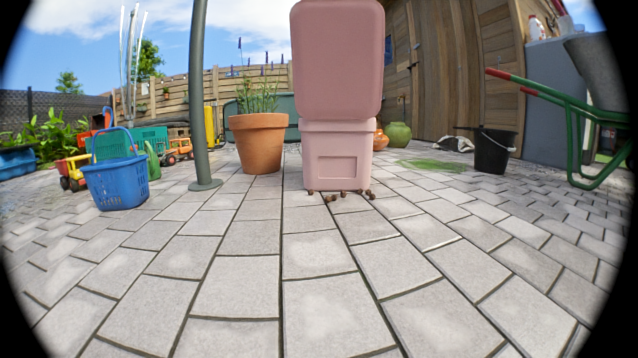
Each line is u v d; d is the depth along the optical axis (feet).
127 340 0.235
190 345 0.298
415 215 1.040
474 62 3.509
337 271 0.640
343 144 1.379
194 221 0.980
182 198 1.322
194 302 0.449
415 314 0.402
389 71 8.067
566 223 0.516
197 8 1.177
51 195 0.994
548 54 1.537
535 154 2.291
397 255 0.690
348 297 0.510
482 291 0.401
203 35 1.319
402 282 0.541
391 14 6.782
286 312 0.456
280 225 1.013
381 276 0.585
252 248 0.776
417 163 2.479
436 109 5.422
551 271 0.319
